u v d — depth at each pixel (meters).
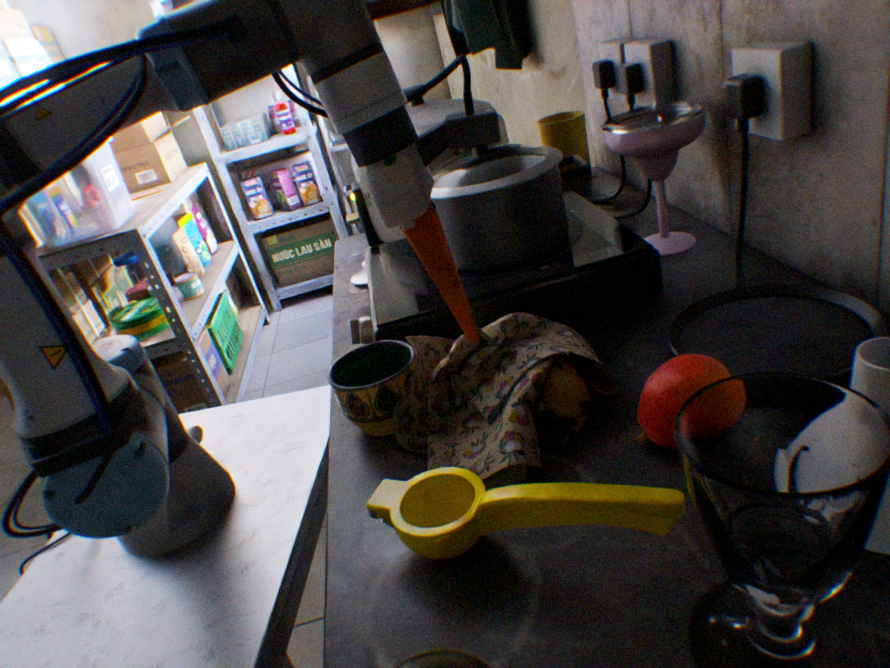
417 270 0.821
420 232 0.537
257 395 2.514
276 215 3.111
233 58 0.450
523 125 1.814
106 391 0.501
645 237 0.902
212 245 2.819
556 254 0.756
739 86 0.623
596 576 0.425
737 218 0.806
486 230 0.734
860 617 0.358
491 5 1.411
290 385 2.520
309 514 0.672
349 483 0.576
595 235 0.779
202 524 0.669
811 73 0.602
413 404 0.611
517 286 0.709
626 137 0.763
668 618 0.386
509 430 0.522
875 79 0.530
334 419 0.678
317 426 0.803
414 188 0.483
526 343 0.607
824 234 0.650
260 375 2.664
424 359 0.665
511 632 0.403
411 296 0.750
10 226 0.448
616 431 0.549
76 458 0.478
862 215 0.590
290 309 3.249
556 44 1.331
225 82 0.460
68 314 0.493
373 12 2.009
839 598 0.371
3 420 2.904
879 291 0.596
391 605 0.445
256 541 0.641
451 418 0.616
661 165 0.793
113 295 2.441
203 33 0.424
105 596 0.624
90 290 2.309
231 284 3.351
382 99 0.490
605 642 0.382
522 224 0.735
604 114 1.150
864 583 0.375
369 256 0.917
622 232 0.766
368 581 0.469
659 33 0.867
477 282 0.739
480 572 0.451
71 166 0.409
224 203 3.394
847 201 0.604
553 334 0.644
